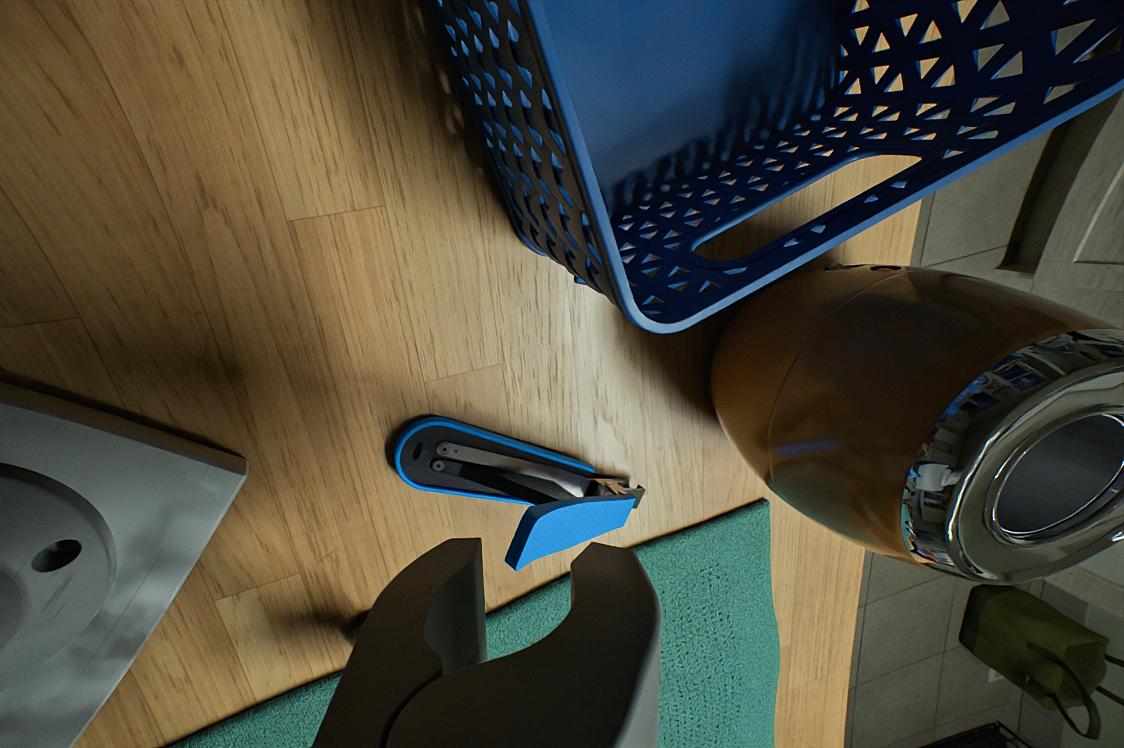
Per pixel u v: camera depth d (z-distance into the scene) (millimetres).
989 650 2350
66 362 254
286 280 270
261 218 258
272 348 278
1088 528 275
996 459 240
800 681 536
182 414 276
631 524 398
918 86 288
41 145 228
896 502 255
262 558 315
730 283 222
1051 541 269
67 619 263
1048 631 2179
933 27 337
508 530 365
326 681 354
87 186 235
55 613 257
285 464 301
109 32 223
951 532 247
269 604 327
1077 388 237
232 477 278
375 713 135
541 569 385
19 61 221
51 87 224
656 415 372
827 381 273
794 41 305
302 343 282
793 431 287
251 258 262
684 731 497
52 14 219
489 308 308
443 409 320
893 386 253
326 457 307
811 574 485
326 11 240
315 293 276
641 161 300
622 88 284
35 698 287
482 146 278
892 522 262
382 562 342
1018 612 2236
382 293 286
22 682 282
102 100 228
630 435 370
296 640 341
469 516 351
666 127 298
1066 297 1889
